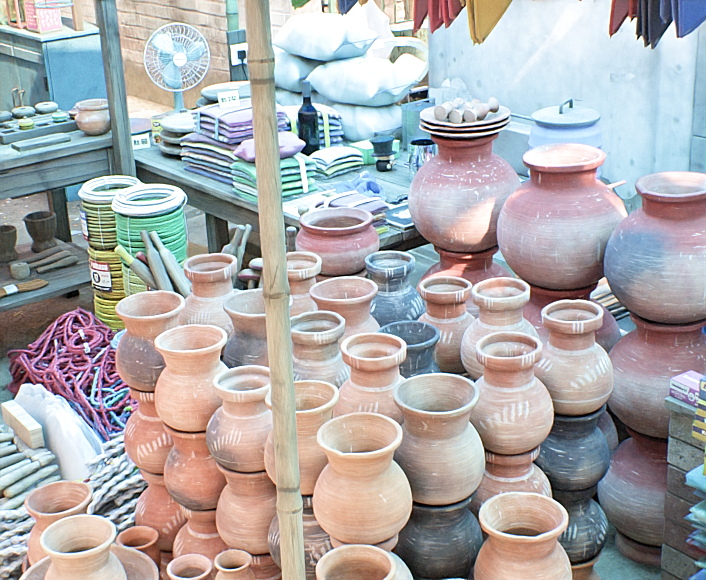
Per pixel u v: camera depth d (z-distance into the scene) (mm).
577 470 2624
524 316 3207
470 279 3429
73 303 5024
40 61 6118
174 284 3894
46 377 4004
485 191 3286
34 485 3613
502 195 3306
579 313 2628
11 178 4186
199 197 4179
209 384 2626
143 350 2761
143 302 2863
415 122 4286
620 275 2830
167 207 3898
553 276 3057
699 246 2749
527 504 2334
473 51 5852
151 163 4373
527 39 5547
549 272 3049
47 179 4273
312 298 2838
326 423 2261
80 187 6411
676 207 2769
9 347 4626
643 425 2934
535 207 3042
